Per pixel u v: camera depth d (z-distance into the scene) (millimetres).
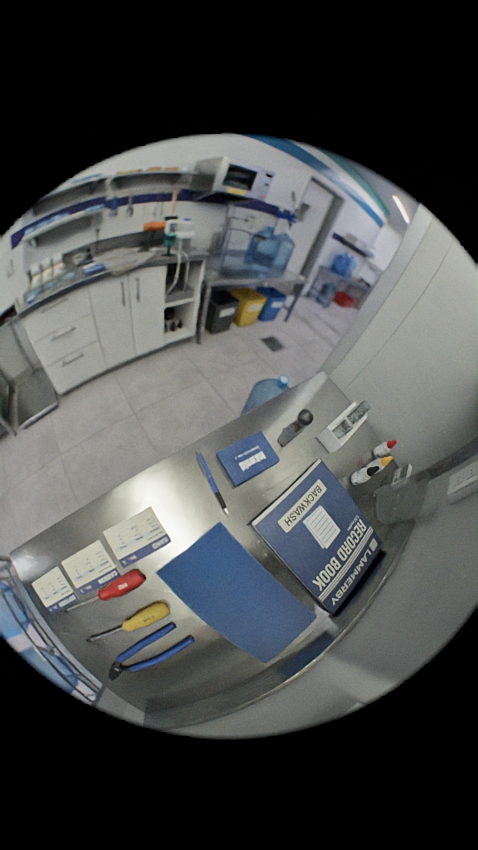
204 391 1546
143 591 277
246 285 2137
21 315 532
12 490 873
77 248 725
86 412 1272
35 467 1007
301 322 2381
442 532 234
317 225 1702
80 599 232
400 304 327
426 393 382
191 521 354
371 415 576
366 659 121
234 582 313
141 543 315
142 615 238
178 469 392
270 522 363
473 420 258
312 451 473
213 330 1825
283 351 1976
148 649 217
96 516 316
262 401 1617
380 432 571
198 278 1211
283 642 261
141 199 650
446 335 253
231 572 320
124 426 1293
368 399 562
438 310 238
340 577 331
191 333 1650
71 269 745
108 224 717
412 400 431
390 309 360
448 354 273
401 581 239
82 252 786
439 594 120
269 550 356
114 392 1388
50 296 601
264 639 262
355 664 126
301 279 1714
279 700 117
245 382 1669
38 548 247
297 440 478
